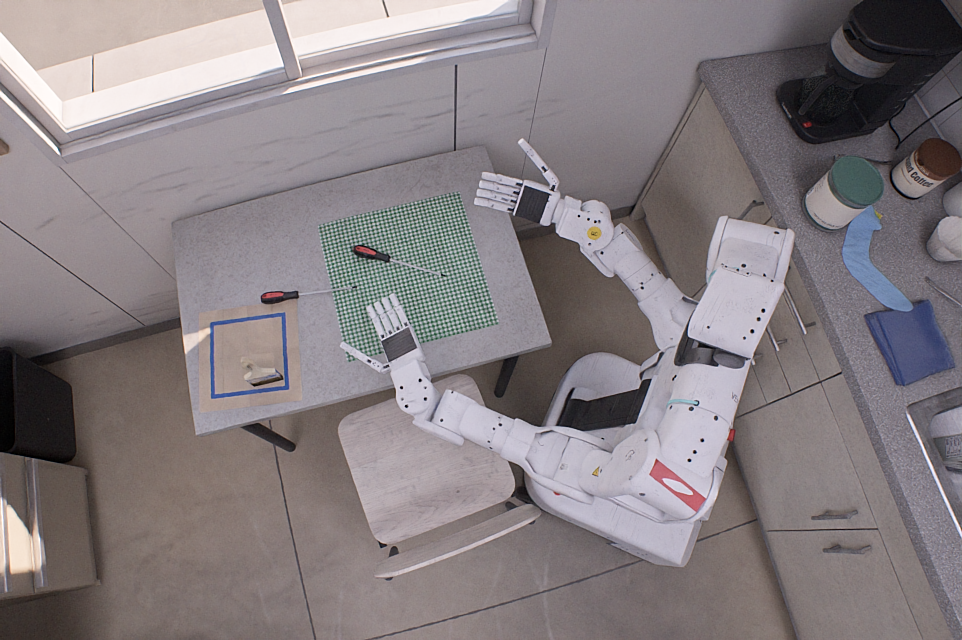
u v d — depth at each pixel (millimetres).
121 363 2192
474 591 1957
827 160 1432
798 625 1767
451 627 1919
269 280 1498
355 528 2018
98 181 1351
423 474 1640
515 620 1927
